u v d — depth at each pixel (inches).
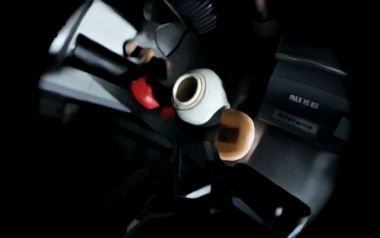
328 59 5.12
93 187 83.30
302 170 7.54
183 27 15.79
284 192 3.11
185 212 2.88
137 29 21.82
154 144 60.78
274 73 7.05
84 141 103.53
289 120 7.13
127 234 2.38
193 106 9.29
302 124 6.73
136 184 3.67
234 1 12.69
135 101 17.63
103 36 18.02
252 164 9.13
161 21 17.25
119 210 3.09
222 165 4.33
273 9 8.02
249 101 10.11
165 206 2.79
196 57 13.70
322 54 5.29
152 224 2.30
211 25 9.52
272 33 9.75
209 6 8.23
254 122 9.63
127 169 67.33
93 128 98.04
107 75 15.87
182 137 12.60
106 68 15.17
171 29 16.94
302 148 7.79
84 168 95.41
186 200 3.20
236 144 8.25
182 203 3.11
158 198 2.99
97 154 87.28
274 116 7.63
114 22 18.30
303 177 7.42
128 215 3.36
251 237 2.24
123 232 2.81
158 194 3.10
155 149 59.85
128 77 17.58
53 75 26.58
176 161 4.71
